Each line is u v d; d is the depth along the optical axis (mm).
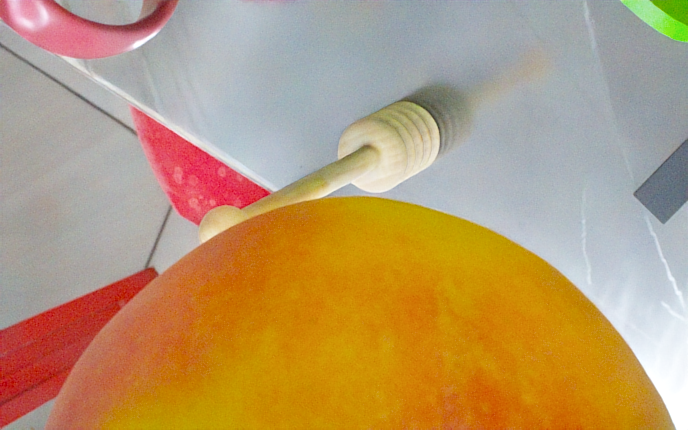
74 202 1467
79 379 143
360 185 444
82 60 506
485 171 456
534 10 437
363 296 130
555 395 129
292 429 124
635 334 448
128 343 139
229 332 131
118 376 137
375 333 128
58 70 1439
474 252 139
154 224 1435
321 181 409
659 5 333
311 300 131
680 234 435
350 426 124
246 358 129
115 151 1433
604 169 440
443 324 129
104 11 498
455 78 452
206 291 136
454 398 125
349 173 422
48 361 1338
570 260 451
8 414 1299
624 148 436
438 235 139
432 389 125
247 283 134
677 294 440
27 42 1446
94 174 1449
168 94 495
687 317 441
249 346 129
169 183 871
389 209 143
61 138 1455
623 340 145
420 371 126
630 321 448
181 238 1426
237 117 486
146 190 1429
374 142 439
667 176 408
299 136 479
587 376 132
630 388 137
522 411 126
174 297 139
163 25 448
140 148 1421
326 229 138
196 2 482
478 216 460
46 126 1459
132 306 146
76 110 1440
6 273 1523
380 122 438
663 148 431
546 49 439
